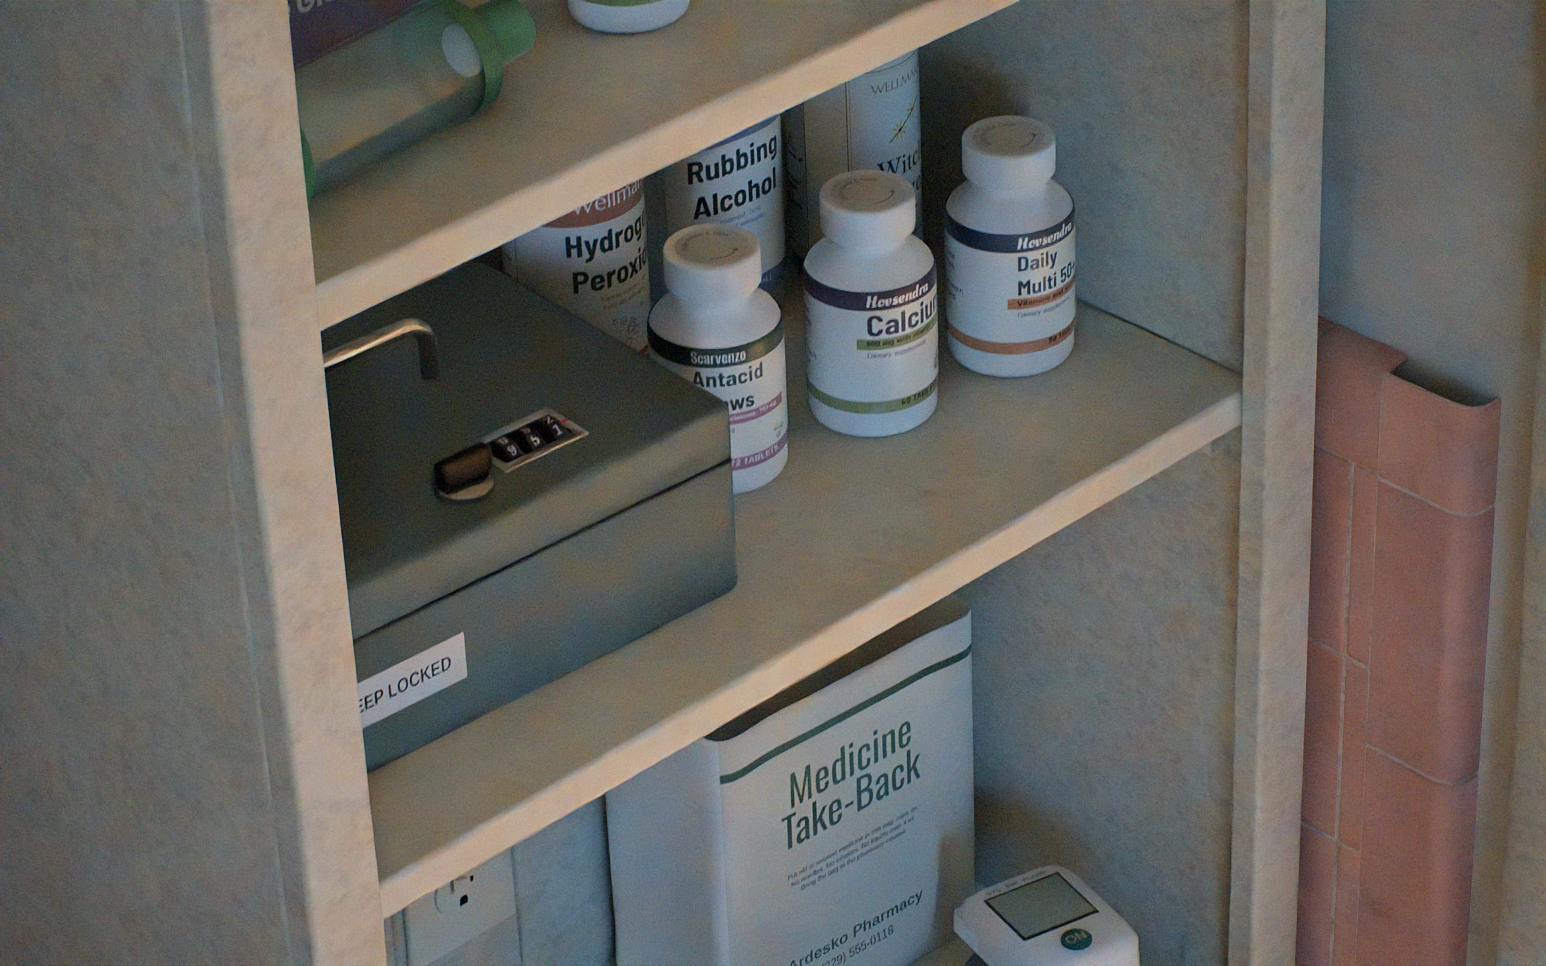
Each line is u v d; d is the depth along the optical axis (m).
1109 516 2.164
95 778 1.780
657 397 1.867
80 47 1.556
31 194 1.625
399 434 1.849
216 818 1.713
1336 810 2.171
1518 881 2.081
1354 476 2.064
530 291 1.949
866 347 1.982
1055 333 2.043
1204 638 2.147
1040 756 2.283
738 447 1.958
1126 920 2.284
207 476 1.609
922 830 2.274
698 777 2.162
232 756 1.682
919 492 1.971
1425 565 2.052
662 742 1.830
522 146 1.683
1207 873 2.218
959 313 2.044
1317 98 1.958
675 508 1.861
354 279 1.606
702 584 1.891
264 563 1.604
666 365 1.944
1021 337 2.036
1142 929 2.277
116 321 1.615
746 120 1.725
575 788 1.801
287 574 1.611
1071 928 2.191
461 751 1.814
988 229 2.011
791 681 1.876
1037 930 2.189
